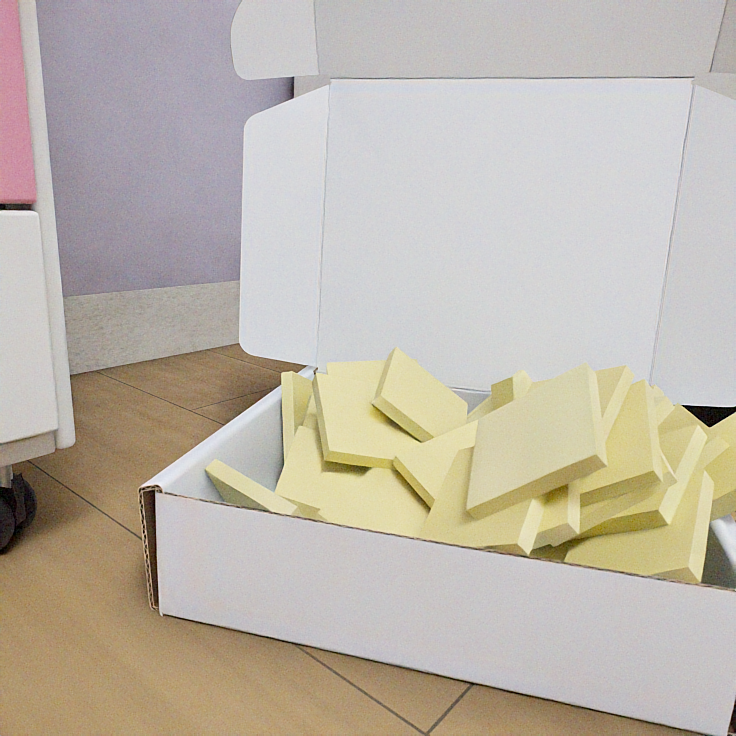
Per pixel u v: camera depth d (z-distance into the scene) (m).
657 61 0.467
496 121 0.506
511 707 0.308
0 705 0.297
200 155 0.903
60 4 0.722
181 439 0.619
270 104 0.981
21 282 0.350
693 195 0.475
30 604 0.368
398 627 0.324
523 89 0.497
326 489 0.395
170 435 0.628
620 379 0.366
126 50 0.791
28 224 0.346
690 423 0.388
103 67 0.773
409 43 0.503
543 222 0.509
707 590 0.279
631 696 0.300
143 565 0.411
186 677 0.318
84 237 0.797
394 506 0.387
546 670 0.308
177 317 0.923
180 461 0.377
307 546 0.326
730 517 0.340
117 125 0.801
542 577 0.296
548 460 0.306
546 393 0.351
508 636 0.309
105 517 0.468
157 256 0.882
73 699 0.302
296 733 0.288
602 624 0.295
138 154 0.830
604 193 0.494
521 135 0.503
